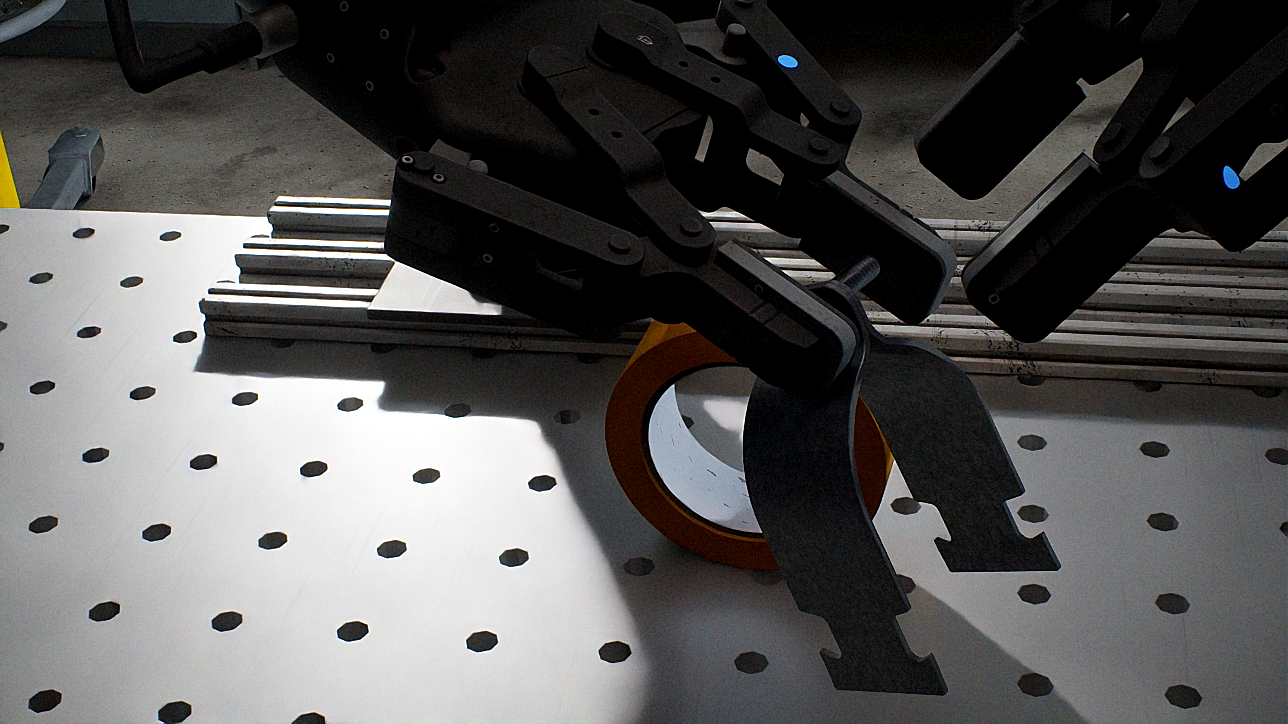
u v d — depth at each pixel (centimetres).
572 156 41.8
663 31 44.4
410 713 64.5
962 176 43.1
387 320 84.8
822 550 40.9
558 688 65.3
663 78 43.7
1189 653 65.2
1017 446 76.9
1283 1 34.3
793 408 40.9
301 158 291.8
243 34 43.1
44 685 66.8
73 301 92.3
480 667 66.5
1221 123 32.1
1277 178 33.3
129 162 293.9
